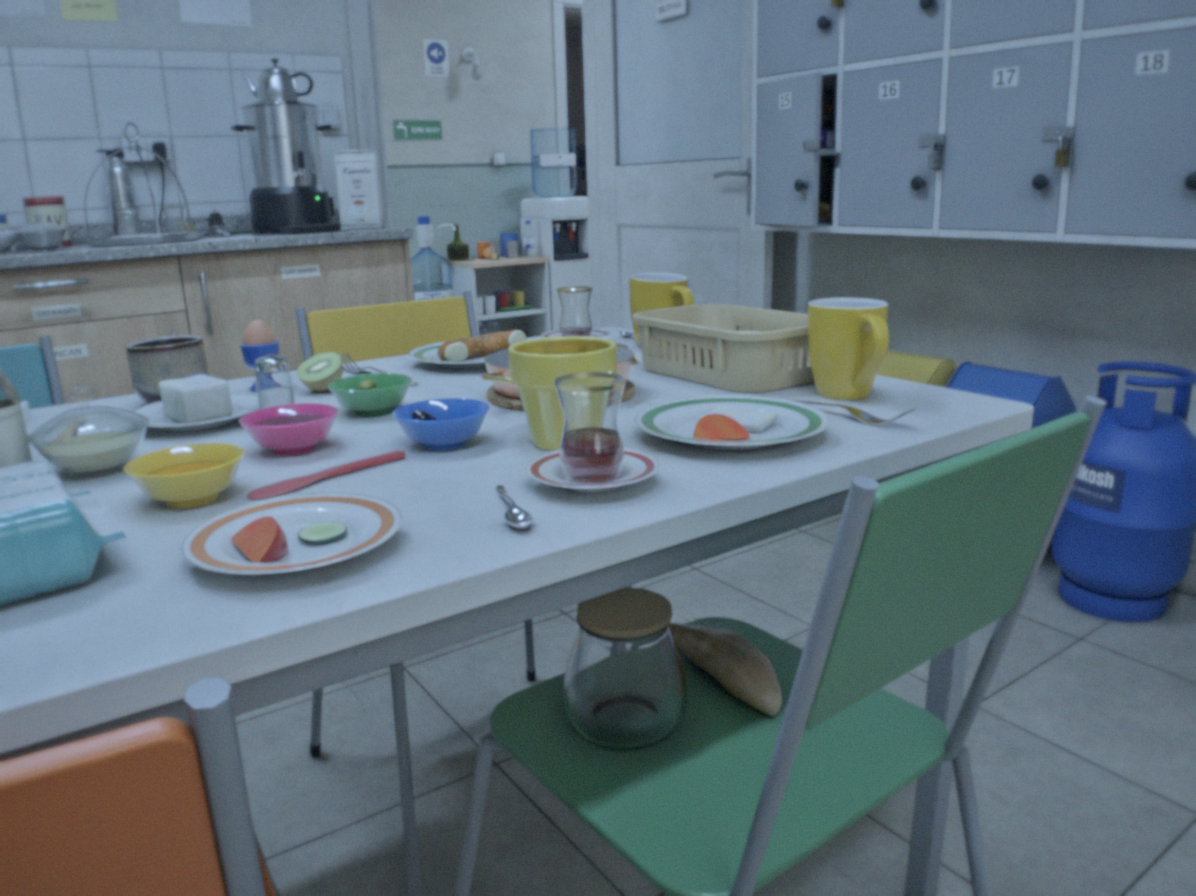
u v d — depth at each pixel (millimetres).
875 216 2271
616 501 691
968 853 904
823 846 1336
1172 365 1955
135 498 731
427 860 1333
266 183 2508
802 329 1029
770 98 2464
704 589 2226
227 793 322
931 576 610
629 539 637
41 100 2366
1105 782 1443
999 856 1295
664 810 779
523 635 2022
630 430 892
